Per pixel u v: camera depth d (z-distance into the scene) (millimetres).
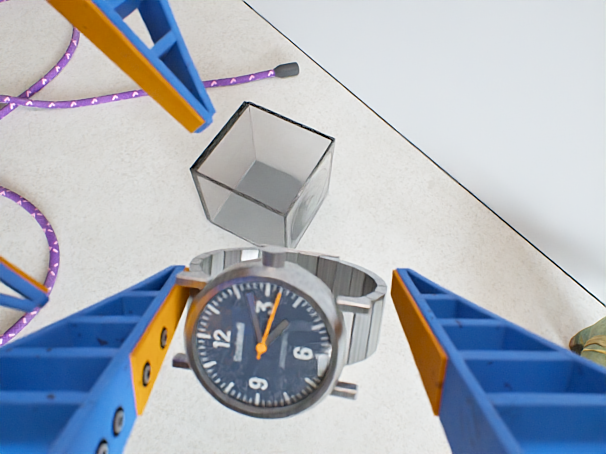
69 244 373
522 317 353
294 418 314
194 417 313
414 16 340
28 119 433
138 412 89
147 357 91
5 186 397
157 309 101
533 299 360
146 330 93
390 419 316
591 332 317
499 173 365
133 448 303
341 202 398
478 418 71
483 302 358
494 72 314
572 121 290
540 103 300
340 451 305
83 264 365
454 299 110
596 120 277
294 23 469
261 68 473
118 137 426
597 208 313
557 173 322
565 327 350
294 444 307
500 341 99
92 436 69
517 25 281
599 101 269
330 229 385
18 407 70
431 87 369
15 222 381
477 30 305
